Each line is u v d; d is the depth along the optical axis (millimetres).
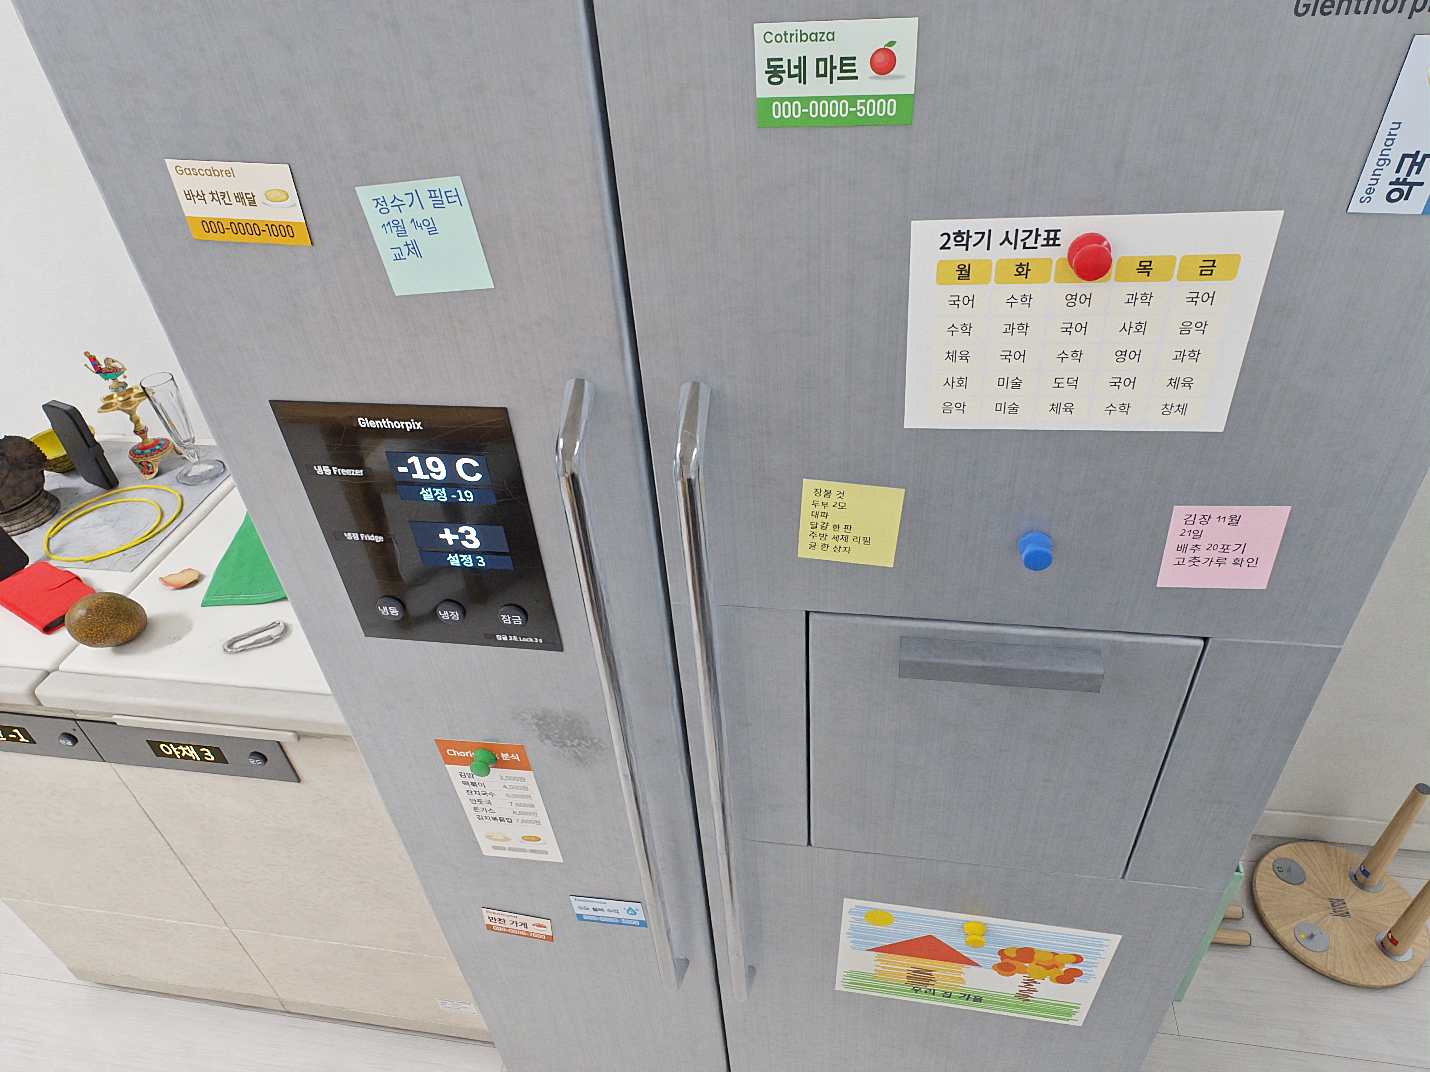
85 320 1658
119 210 660
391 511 793
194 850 1437
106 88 607
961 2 500
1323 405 605
